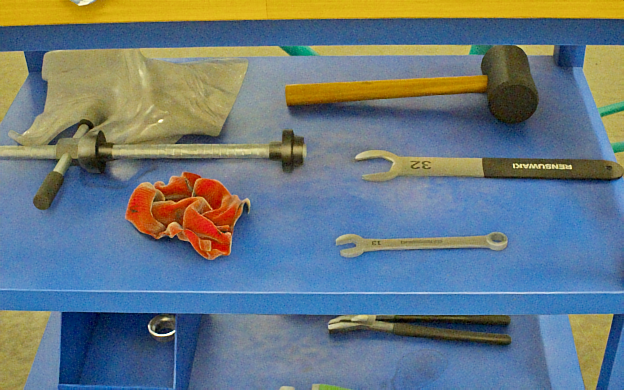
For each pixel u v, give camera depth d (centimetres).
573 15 66.1
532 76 118.7
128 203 93.2
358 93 112.6
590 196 98.4
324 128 110.5
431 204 98.2
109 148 102.8
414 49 232.4
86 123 108.9
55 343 127.7
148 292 89.0
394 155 104.8
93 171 103.1
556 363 122.0
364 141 108.0
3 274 91.4
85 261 92.6
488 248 92.3
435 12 66.5
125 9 67.3
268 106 114.8
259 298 88.8
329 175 102.9
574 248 91.8
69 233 96.3
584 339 152.2
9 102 218.9
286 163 101.0
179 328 115.2
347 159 105.3
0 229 97.1
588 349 150.4
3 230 97.0
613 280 87.9
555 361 122.2
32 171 105.4
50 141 110.3
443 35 71.4
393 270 90.2
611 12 65.8
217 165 105.1
